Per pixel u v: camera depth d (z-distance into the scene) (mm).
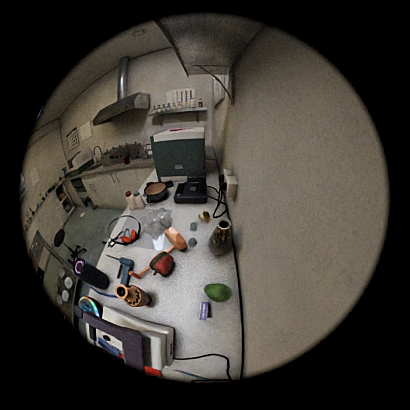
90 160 1552
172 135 656
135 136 1569
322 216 78
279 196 169
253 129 249
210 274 359
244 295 268
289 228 138
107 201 1690
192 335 172
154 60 735
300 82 56
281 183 162
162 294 288
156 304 254
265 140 200
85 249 1060
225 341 148
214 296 245
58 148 1058
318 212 85
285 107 112
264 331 99
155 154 731
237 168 432
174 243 402
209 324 208
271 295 140
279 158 161
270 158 191
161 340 100
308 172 100
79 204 1869
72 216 1590
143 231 503
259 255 227
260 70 124
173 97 1233
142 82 987
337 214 57
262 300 163
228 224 346
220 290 254
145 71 856
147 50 500
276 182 178
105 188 1510
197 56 184
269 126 174
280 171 163
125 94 967
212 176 925
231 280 337
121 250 406
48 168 820
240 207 402
